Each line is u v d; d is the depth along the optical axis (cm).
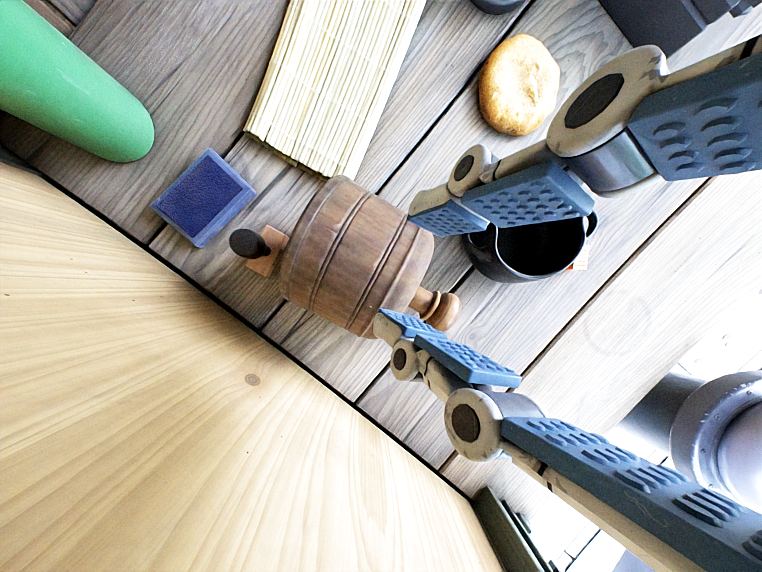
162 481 9.9
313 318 25.8
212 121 23.4
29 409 9.3
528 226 25.9
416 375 7.6
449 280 26.5
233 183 22.8
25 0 20.4
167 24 22.6
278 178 24.3
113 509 8.6
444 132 25.0
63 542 7.5
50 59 16.5
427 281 26.3
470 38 24.5
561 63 25.3
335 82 23.3
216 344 19.1
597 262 27.7
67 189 23.2
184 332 17.8
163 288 20.6
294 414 18.7
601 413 29.4
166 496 9.7
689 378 31.3
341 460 18.3
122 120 20.5
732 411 25.5
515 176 5.6
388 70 23.3
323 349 26.2
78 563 7.4
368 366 26.7
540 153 5.4
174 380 13.9
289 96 23.0
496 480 29.2
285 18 22.5
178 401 13.0
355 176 24.8
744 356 128.6
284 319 25.6
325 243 14.1
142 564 8.1
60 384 10.4
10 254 14.1
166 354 15.1
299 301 17.0
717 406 25.4
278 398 18.9
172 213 22.7
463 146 25.3
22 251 14.8
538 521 129.3
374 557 13.8
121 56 22.5
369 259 14.3
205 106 23.2
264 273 23.3
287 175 24.3
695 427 25.8
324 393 24.9
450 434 5.4
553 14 24.9
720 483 26.0
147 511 9.0
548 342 28.1
